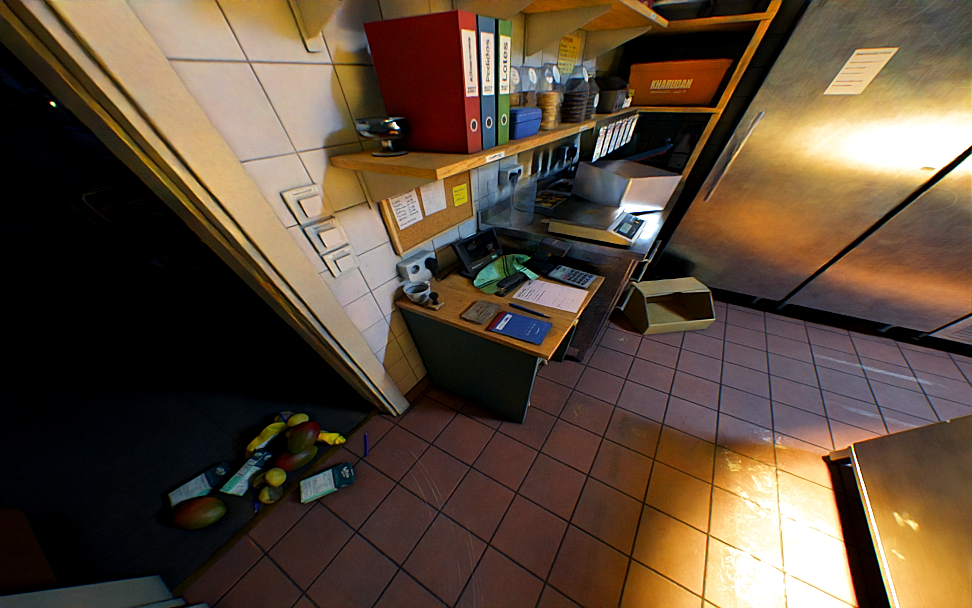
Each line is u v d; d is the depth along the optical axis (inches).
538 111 28.60
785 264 63.24
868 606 32.91
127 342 70.62
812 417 51.14
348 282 30.61
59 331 74.49
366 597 34.42
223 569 36.74
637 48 66.80
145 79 14.18
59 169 145.22
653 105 56.61
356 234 28.73
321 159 22.97
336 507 41.86
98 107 14.74
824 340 65.81
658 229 42.58
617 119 46.74
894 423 49.93
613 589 34.48
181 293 87.22
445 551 37.65
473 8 25.76
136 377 61.87
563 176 64.97
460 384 51.17
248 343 69.37
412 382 52.62
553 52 42.39
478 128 22.42
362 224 28.78
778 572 35.31
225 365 63.99
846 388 55.68
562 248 37.75
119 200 66.16
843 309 64.37
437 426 51.42
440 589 34.84
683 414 52.17
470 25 17.64
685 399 54.60
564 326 33.29
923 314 58.27
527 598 34.04
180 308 81.20
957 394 54.09
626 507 41.04
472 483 43.97
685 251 71.33
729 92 48.90
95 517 41.58
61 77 13.62
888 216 51.11
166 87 14.81
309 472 45.69
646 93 55.69
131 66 13.70
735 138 52.29
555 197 54.16
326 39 19.79
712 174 57.68
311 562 37.08
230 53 16.47
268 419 53.27
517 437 49.49
